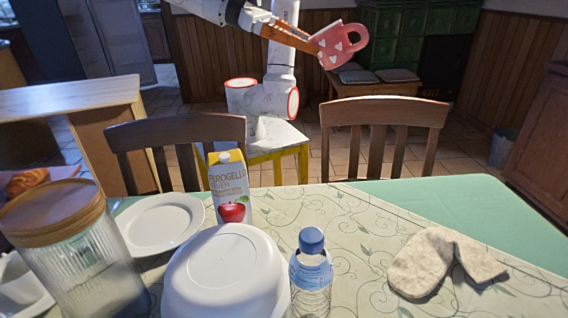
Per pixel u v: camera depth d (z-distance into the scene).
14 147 2.287
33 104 1.534
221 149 1.063
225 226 0.556
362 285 0.535
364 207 0.718
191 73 3.382
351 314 0.489
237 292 0.436
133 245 0.623
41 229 0.320
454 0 2.498
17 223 0.330
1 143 2.228
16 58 3.539
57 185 0.392
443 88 2.934
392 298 0.512
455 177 0.816
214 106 3.455
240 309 0.425
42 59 3.197
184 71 3.365
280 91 0.970
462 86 2.921
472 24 2.650
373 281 0.541
